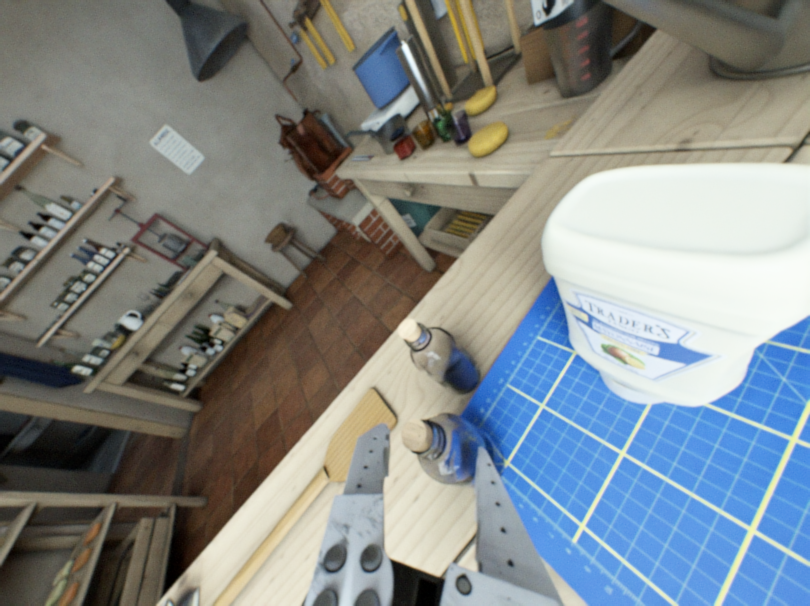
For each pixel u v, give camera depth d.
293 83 2.169
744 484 0.128
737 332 0.074
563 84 0.476
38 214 1.851
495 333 0.253
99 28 1.726
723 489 0.131
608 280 0.087
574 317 0.134
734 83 0.247
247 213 2.570
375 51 0.898
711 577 0.121
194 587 0.302
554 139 0.449
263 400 2.050
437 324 0.301
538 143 0.469
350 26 1.239
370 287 2.024
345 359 1.741
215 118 2.180
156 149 2.082
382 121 1.003
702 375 0.102
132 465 2.896
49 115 1.766
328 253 2.882
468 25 0.617
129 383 2.285
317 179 2.163
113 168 2.008
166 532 1.510
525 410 0.200
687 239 0.071
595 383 0.184
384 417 0.269
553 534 0.157
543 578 0.074
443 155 0.667
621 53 0.455
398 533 0.209
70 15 1.654
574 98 0.478
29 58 1.643
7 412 3.517
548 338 0.218
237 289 2.808
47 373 1.997
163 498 1.615
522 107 0.567
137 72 1.879
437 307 0.315
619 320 0.105
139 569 1.318
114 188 2.038
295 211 2.782
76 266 2.124
